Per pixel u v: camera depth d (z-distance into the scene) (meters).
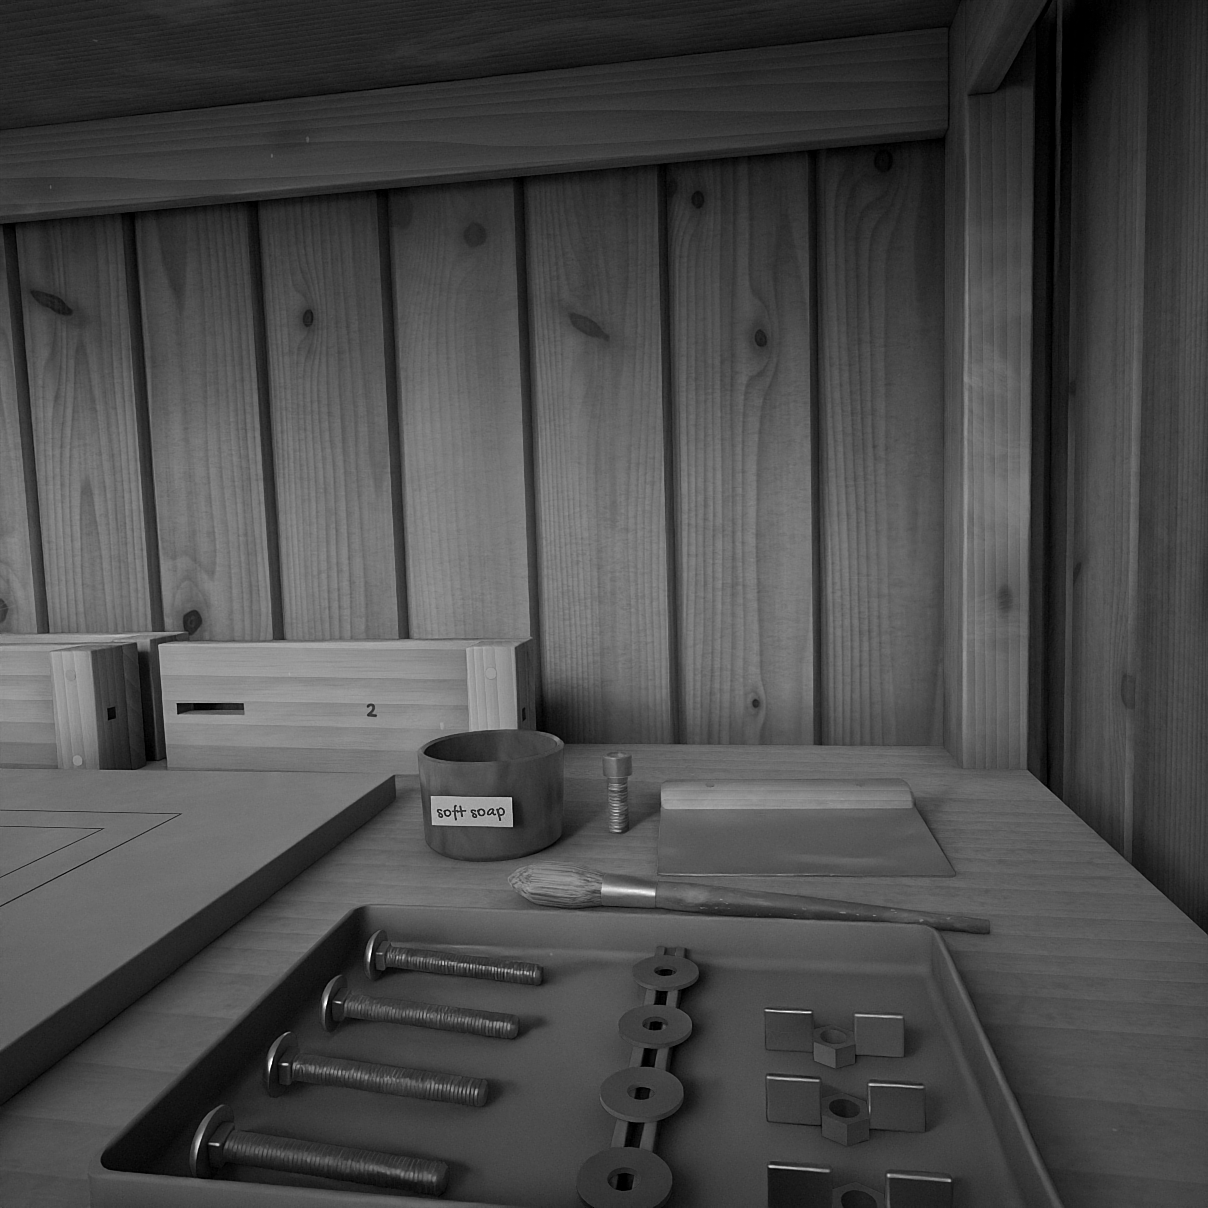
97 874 0.456
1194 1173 0.254
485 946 0.391
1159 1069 0.302
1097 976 0.363
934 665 0.748
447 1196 0.250
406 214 0.781
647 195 0.749
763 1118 0.278
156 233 0.817
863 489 0.744
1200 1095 0.288
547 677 0.799
